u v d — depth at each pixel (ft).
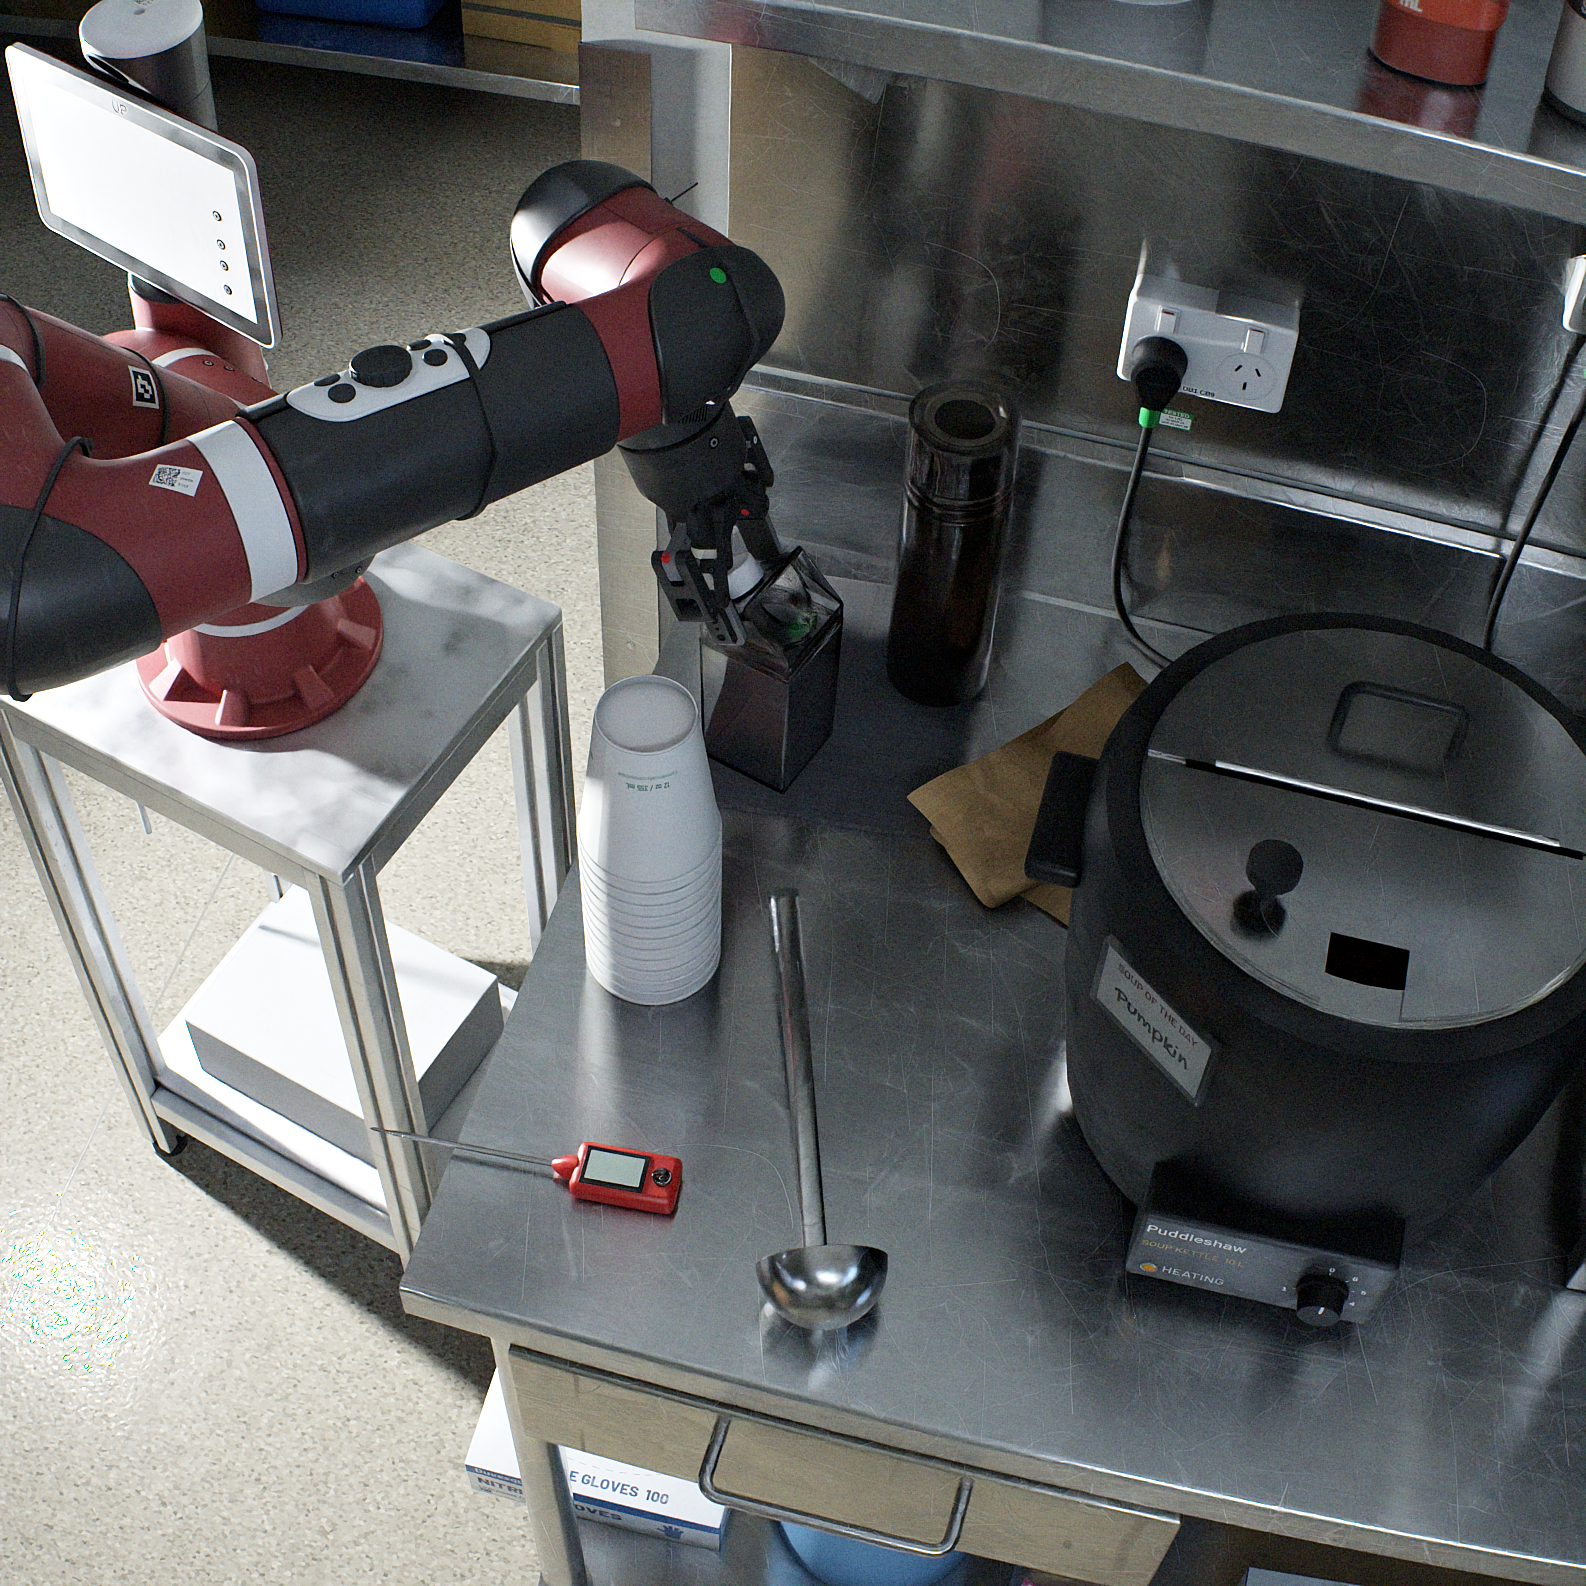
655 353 3.753
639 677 4.356
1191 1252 4.241
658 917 4.571
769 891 4.940
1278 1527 4.185
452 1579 6.892
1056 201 4.781
